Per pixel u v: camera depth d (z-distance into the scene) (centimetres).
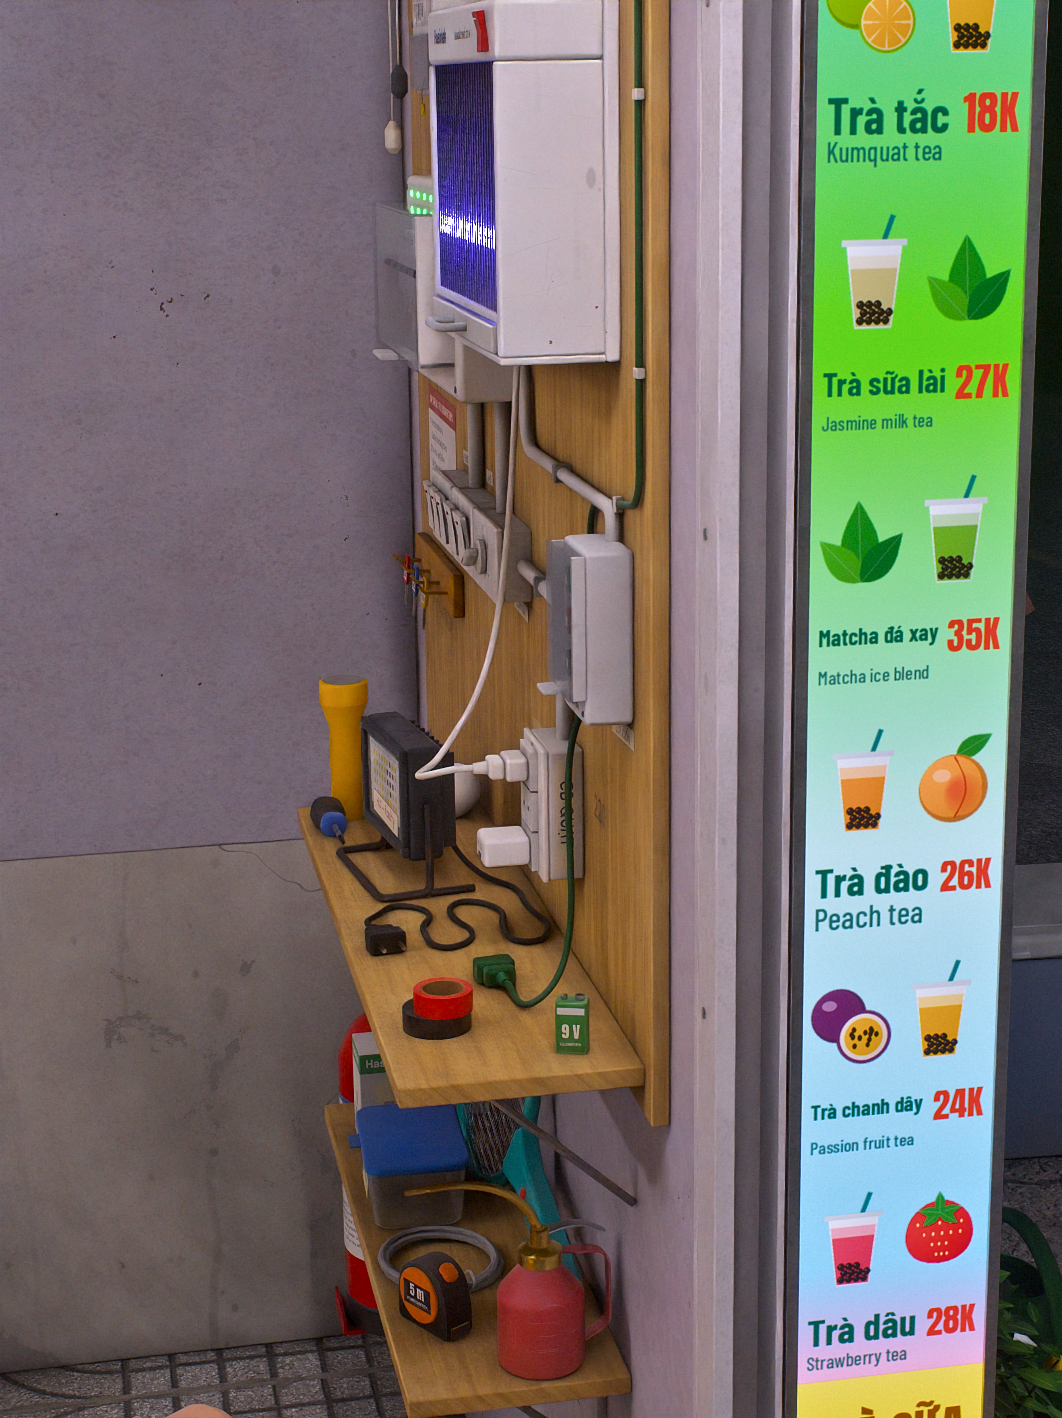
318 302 301.6
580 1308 211.6
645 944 188.9
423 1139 242.8
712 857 172.0
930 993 177.4
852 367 164.2
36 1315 328.2
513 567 224.5
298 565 309.4
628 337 181.5
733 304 161.3
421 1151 240.1
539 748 207.8
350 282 301.7
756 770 175.2
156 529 304.7
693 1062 182.6
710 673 169.3
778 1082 176.6
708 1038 176.4
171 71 291.2
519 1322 210.0
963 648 171.0
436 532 255.4
